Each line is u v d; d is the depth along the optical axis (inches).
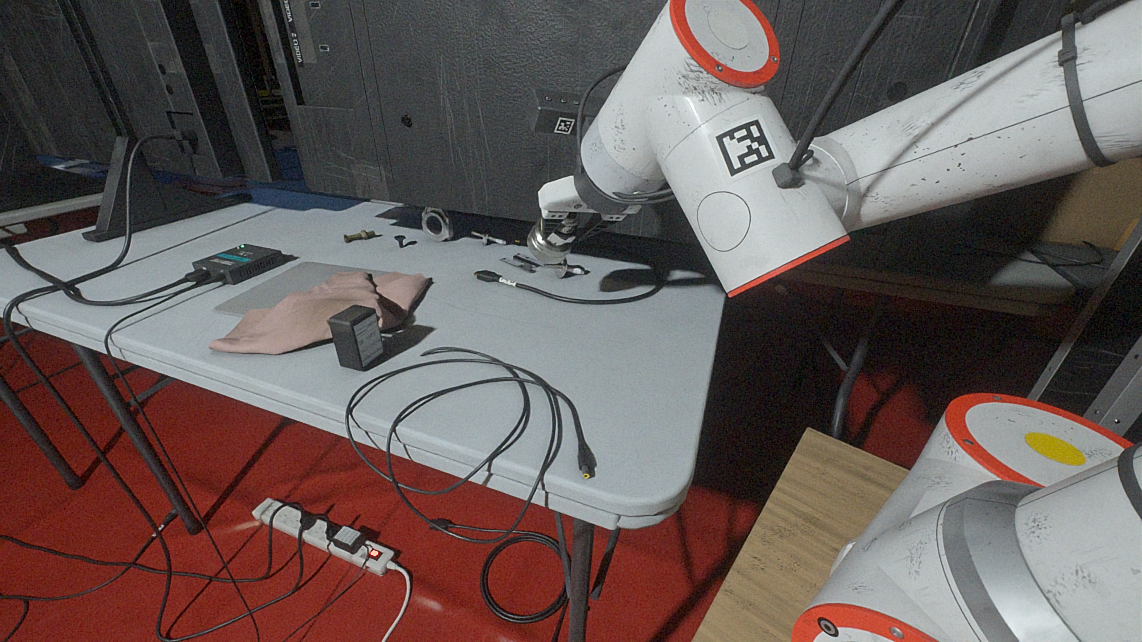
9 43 34.42
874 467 22.22
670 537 45.43
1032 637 7.11
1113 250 34.09
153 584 40.90
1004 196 35.68
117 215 33.92
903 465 53.83
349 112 26.14
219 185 51.08
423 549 44.06
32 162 40.20
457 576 41.81
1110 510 6.79
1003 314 86.24
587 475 14.96
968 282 29.08
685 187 11.80
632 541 45.02
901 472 21.97
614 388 19.28
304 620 38.43
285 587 40.79
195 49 29.63
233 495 49.20
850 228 13.27
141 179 34.84
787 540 18.80
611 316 24.62
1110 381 24.68
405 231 36.11
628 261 31.28
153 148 33.94
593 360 21.04
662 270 30.02
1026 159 9.89
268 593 40.32
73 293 26.30
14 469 51.94
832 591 9.96
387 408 18.04
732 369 70.09
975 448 11.93
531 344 22.15
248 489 49.90
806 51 17.34
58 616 38.50
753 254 10.89
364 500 48.83
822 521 19.59
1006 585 7.53
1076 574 6.93
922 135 10.94
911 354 74.18
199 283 27.61
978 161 10.37
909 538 9.54
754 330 80.21
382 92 24.77
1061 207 34.17
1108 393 24.64
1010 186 10.68
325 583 41.13
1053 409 13.30
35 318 25.03
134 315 23.45
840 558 17.16
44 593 40.12
